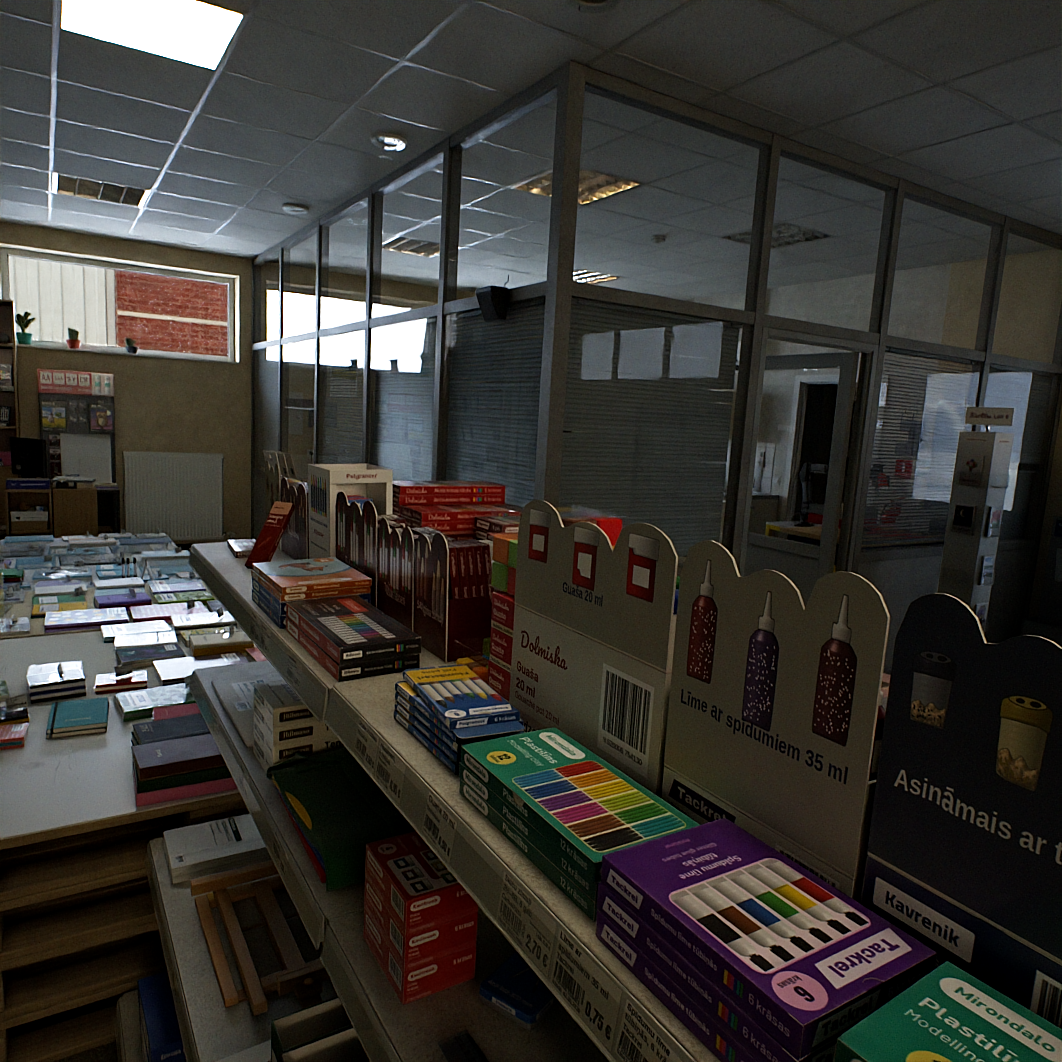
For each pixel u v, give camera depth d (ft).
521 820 1.847
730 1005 1.255
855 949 1.308
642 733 2.008
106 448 23.432
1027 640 1.207
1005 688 1.237
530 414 11.378
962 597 14.433
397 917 2.661
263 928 4.930
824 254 19.987
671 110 10.904
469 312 12.760
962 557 14.409
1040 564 18.519
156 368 24.226
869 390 14.200
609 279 25.229
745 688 1.703
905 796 1.389
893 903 1.416
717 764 1.783
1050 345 18.184
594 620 2.170
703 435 12.430
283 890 5.326
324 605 3.589
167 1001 5.236
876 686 1.431
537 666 2.435
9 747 6.785
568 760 2.058
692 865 1.531
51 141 14.383
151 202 18.566
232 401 25.559
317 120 12.579
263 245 22.901
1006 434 14.032
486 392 12.452
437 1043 2.494
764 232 12.195
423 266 24.799
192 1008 4.252
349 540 4.213
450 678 2.567
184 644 9.913
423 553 3.376
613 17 8.851
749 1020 1.221
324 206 18.008
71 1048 5.909
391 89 11.207
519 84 10.783
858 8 8.375
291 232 20.943
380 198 16.089
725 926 1.349
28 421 22.682
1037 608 18.606
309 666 3.166
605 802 1.843
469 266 24.359
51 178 16.904
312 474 4.738
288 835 3.645
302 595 3.699
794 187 14.640
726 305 26.742
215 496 25.440
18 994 5.792
